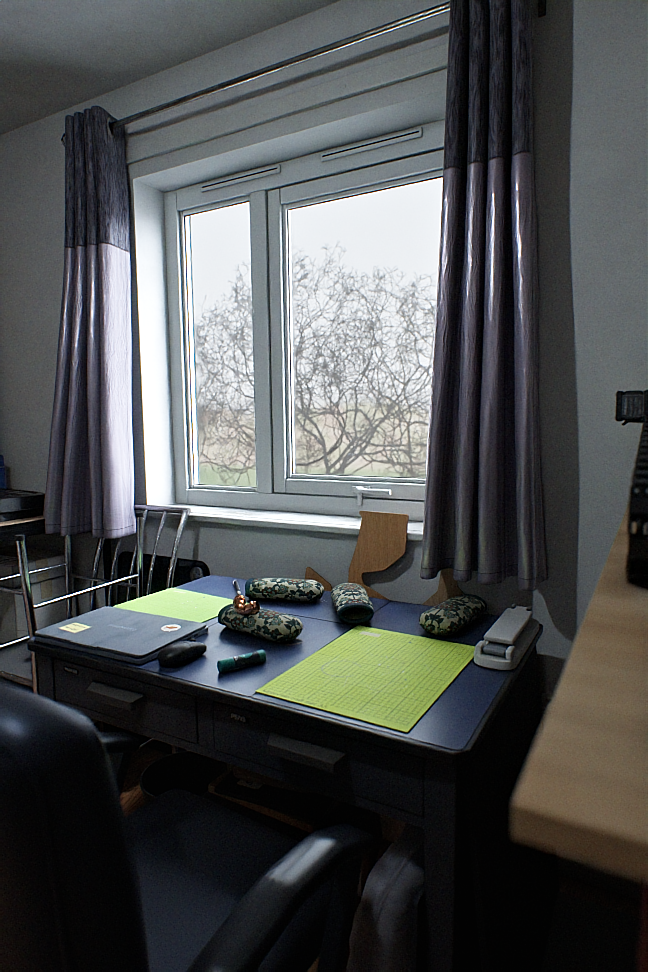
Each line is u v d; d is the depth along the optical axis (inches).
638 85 54.25
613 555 31.10
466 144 60.11
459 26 55.34
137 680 49.48
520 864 45.95
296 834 48.54
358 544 70.77
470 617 55.94
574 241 58.03
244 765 44.76
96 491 81.72
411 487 75.30
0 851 19.94
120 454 82.18
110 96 84.88
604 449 58.56
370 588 70.23
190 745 47.28
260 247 82.20
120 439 82.29
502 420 57.68
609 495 58.75
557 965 43.42
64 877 20.24
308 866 29.60
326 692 43.20
